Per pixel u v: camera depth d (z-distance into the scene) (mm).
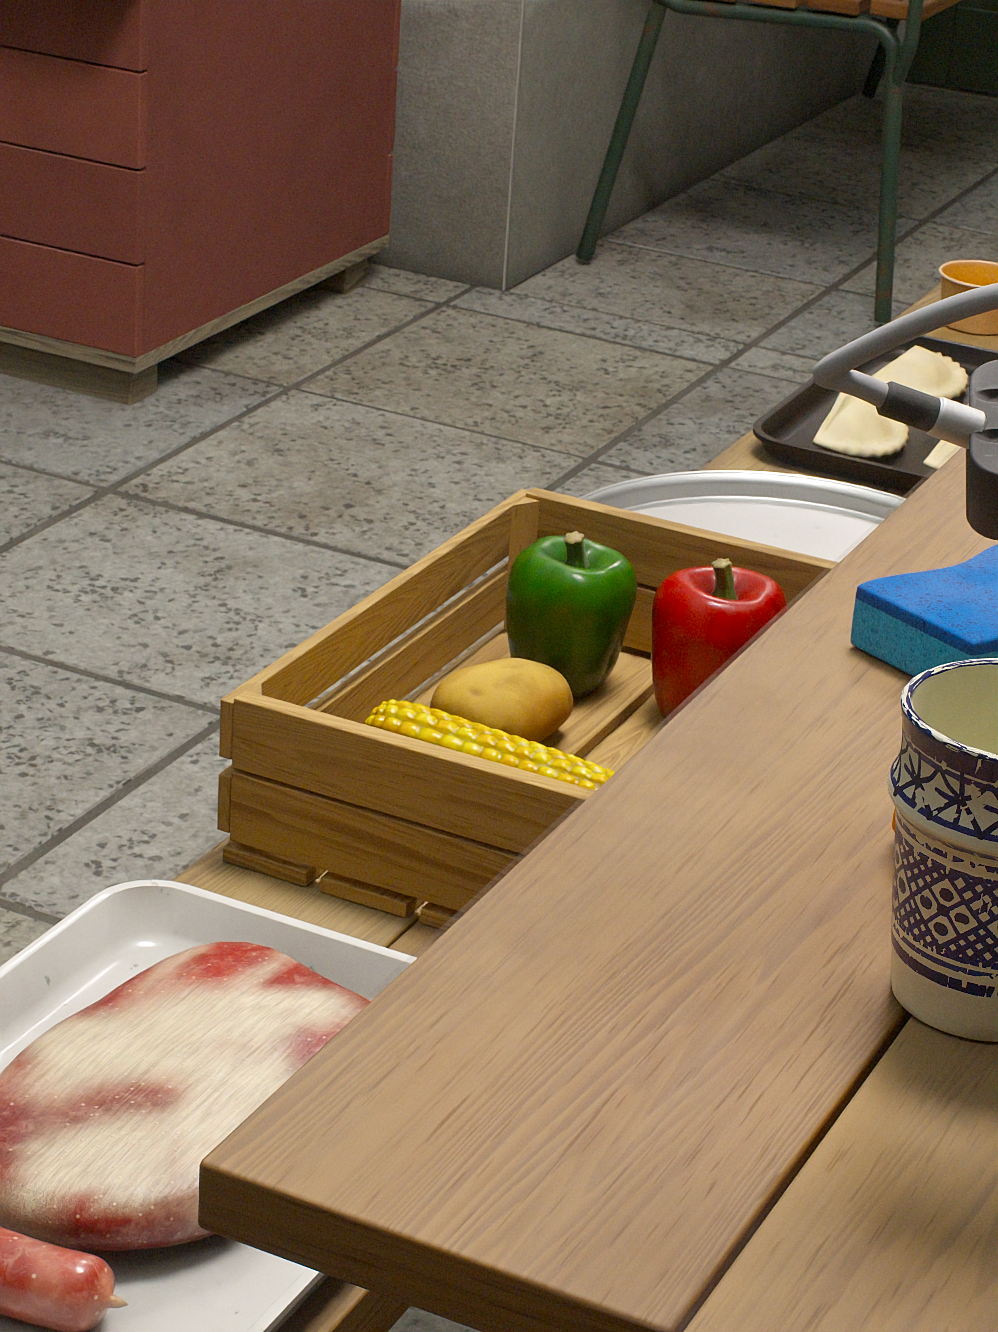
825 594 1211
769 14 3787
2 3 3290
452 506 3223
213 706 2741
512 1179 822
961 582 1161
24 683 2756
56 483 3208
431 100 3871
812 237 4250
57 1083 1297
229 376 3554
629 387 3616
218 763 2634
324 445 3365
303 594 2984
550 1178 824
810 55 4800
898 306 3983
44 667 2790
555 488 3298
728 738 1084
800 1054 891
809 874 994
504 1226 802
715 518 2044
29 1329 1198
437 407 3504
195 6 3311
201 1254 1252
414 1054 877
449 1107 853
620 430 3478
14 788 2566
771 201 4407
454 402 3524
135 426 3381
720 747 1077
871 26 3732
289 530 3134
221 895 1534
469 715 1642
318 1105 849
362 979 1439
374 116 3772
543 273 4008
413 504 3222
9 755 2622
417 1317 1937
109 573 3001
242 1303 1223
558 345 3740
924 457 2185
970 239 4295
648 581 1791
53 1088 1294
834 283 4064
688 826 1020
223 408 3453
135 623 2895
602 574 1715
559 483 3313
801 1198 823
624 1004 911
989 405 791
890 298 3864
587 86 4008
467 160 3879
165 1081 1298
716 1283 795
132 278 3347
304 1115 844
